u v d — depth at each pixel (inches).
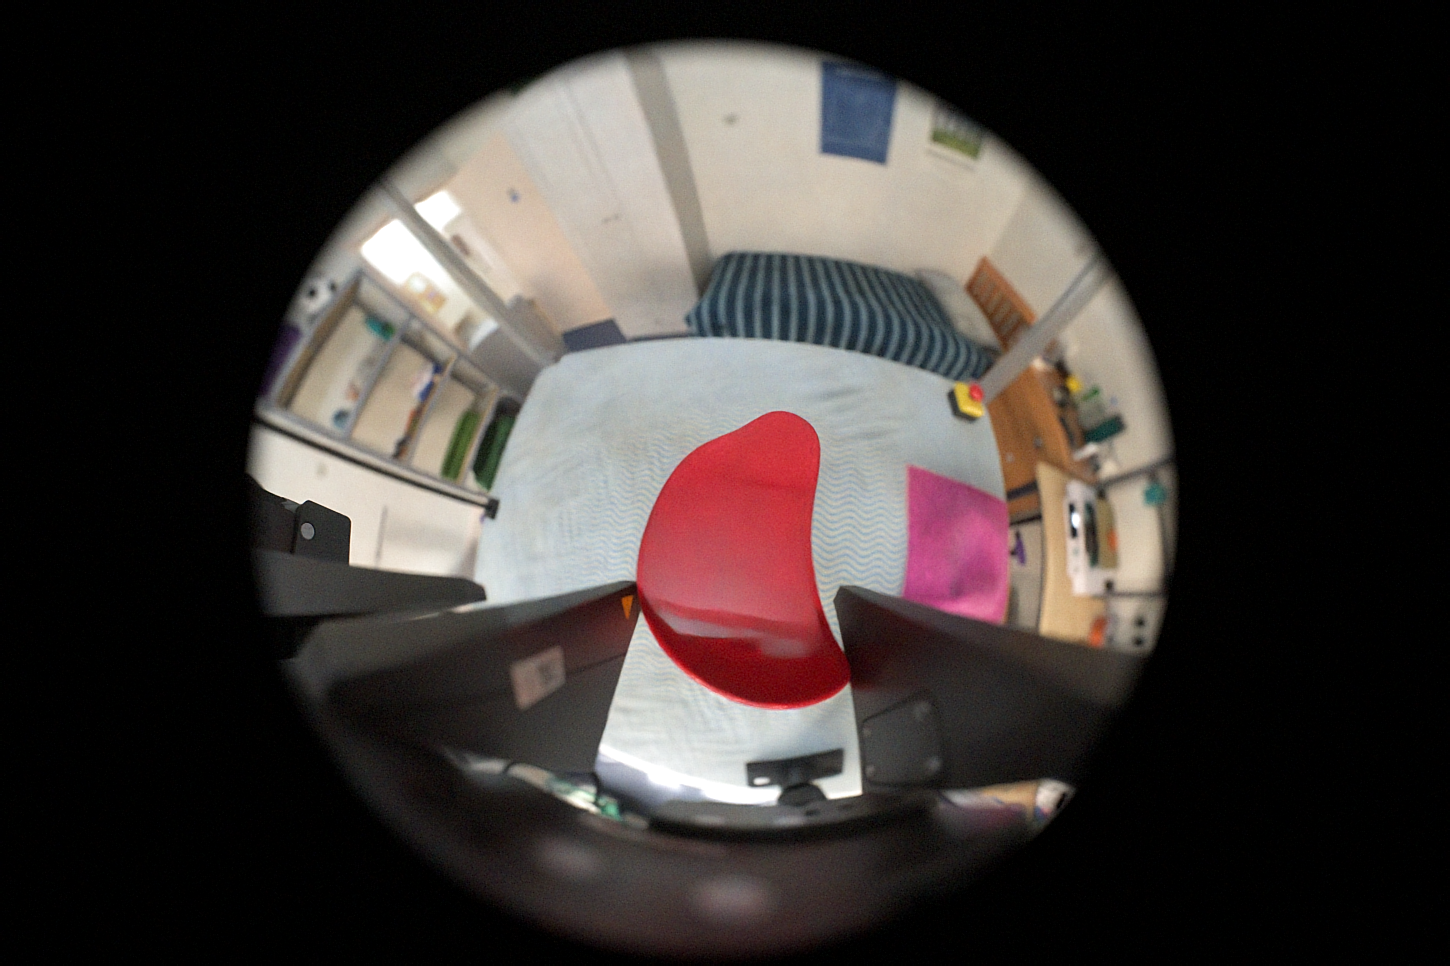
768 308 38.94
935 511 13.40
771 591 3.09
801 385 18.33
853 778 9.85
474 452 46.50
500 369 49.43
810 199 30.01
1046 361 13.47
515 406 70.08
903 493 14.99
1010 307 20.47
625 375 21.76
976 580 11.00
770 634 2.86
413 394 30.25
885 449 15.96
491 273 81.57
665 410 19.78
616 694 14.85
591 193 21.96
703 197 34.45
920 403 16.22
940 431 15.35
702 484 3.86
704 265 51.33
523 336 19.66
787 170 23.38
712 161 23.53
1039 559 22.29
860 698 2.07
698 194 33.56
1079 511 9.18
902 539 14.29
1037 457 17.88
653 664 15.13
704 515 3.65
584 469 19.83
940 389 16.12
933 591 11.68
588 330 78.69
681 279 47.29
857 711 2.03
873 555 14.48
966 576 11.74
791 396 18.22
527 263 46.00
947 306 30.00
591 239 34.00
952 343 30.10
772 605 3.01
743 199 34.03
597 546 17.92
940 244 25.96
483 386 55.24
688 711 13.86
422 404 32.67
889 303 34.97
